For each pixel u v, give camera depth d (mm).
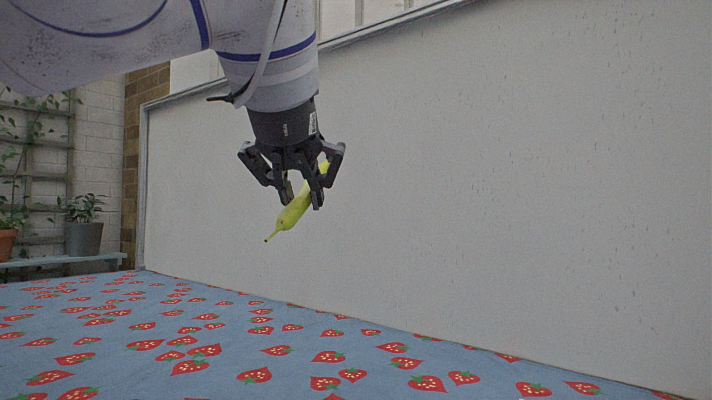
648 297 507
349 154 824
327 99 874
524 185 600
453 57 685
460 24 678
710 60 474
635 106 521
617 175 532
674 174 493
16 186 1670
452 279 672
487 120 641
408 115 739
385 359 584
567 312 559
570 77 569
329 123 868
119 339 662
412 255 721
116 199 2016
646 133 513
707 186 471
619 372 521
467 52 668
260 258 993
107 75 299
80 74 281
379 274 764
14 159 1706
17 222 1564
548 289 575
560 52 578
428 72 716
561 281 564
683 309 484
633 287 516
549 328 573
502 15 631
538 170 588
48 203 1797
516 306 604
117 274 1290
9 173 1673
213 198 1140
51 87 280
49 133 1803
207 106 1176
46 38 250
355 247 807
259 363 564
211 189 1147
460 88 675
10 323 748
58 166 1828
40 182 1775
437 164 698
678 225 489
